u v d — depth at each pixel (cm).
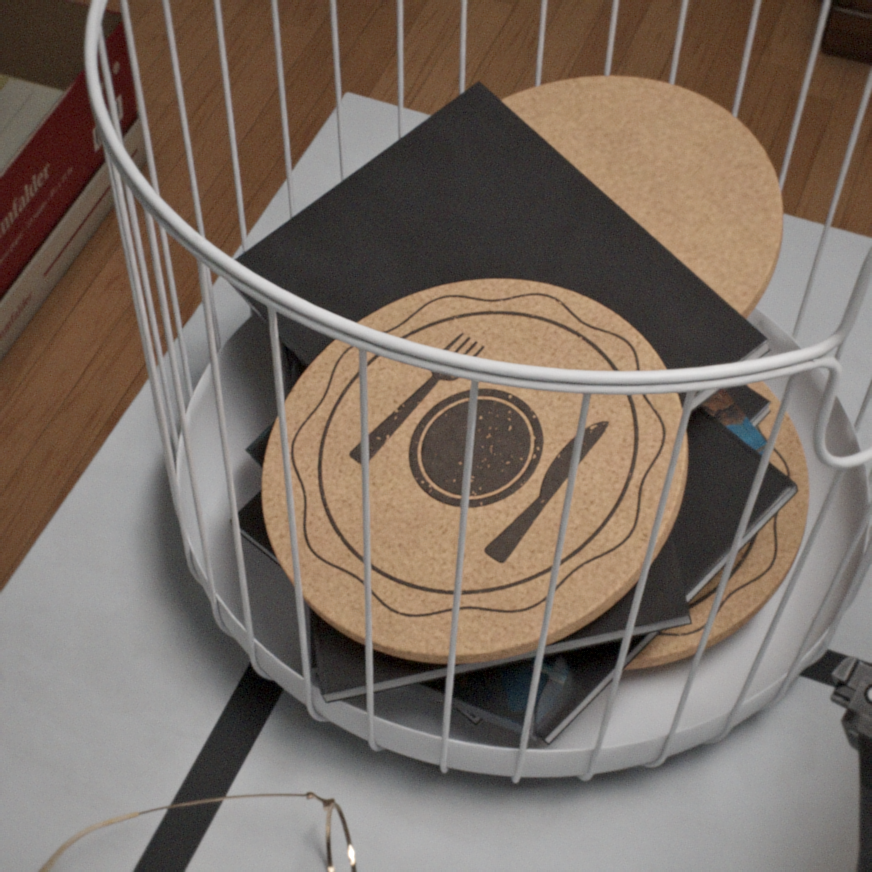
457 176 100.6
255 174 244.0
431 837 92.1
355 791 93.6
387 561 89.0
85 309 226.7
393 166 101.9
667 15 269.9
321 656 89.8
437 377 93.4
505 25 266.8
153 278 230.7
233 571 101.0
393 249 99.1
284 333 98.0
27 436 213.2
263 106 253.0
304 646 87.7
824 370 113.9
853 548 84.3
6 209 212.1
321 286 98.9
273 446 93.5
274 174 244.1
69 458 211.3
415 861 91.2
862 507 100.7
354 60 260.3
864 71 263.1
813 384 106.5
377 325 95.8
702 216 97.6
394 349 68.4
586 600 85.8
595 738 95.6
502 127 101.6
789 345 107.5
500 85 257.9
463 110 102.7
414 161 101.7
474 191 99.8
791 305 117.5
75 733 95.2
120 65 230.1
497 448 90.7
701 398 91.5
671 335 92.8
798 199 244.9
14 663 97.8
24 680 97.1
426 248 98.7
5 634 99.0
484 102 102.7
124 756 94.4
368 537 78.2
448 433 91.7
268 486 92.4
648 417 89.7
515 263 97.0
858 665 70.7
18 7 233.4
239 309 115.4
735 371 68.2
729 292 94.8
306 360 96.8
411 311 95.7
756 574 97.0
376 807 93.1
